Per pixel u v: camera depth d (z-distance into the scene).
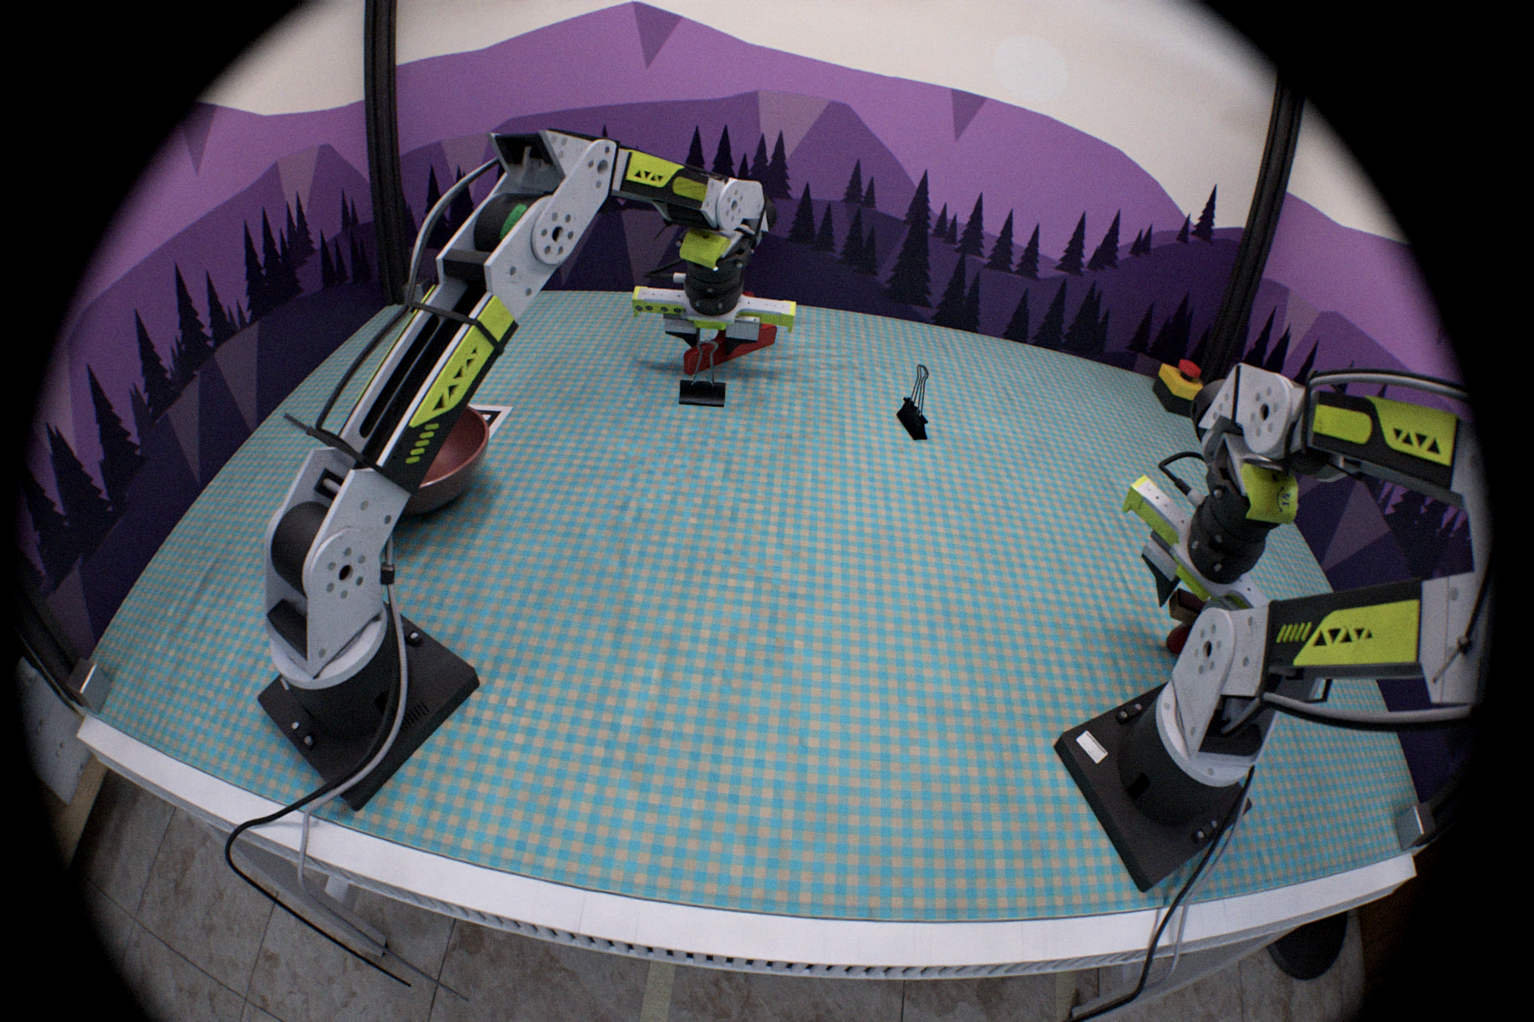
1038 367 0.930
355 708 0.397
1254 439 0.331
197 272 0.501
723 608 0.548
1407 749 0.454
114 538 0.461
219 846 1.093
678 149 0.817
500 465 0.661
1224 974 1.050
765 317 0.739
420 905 0.393
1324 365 0.640
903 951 0.367
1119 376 0.962
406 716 0.433
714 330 0.903
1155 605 0.590
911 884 0.397
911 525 0.638
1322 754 0.466
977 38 0.637
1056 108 0.693
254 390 0.682
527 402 0.747
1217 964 0.664
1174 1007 1.015
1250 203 0.706
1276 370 0.762
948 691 0.506
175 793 0.366
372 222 0.848
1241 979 1.032
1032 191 0.800
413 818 0.396
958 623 0.555
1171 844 0.397
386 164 0.778
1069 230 0.833
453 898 0.365
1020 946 0.368
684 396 0.752
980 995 1.082
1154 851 0.394
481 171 0.409
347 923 0.403
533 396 0.757
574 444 0.692
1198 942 0.372
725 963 0.387
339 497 0.344
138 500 0.495
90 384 0.378
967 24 0.623
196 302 0.518
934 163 0.797
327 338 0.826
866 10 0.632
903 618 0.555
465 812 0.406
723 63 0.713
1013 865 0.406
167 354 0.494
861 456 0.710
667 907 0.381
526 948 1.099
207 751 0.396
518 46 0.682
